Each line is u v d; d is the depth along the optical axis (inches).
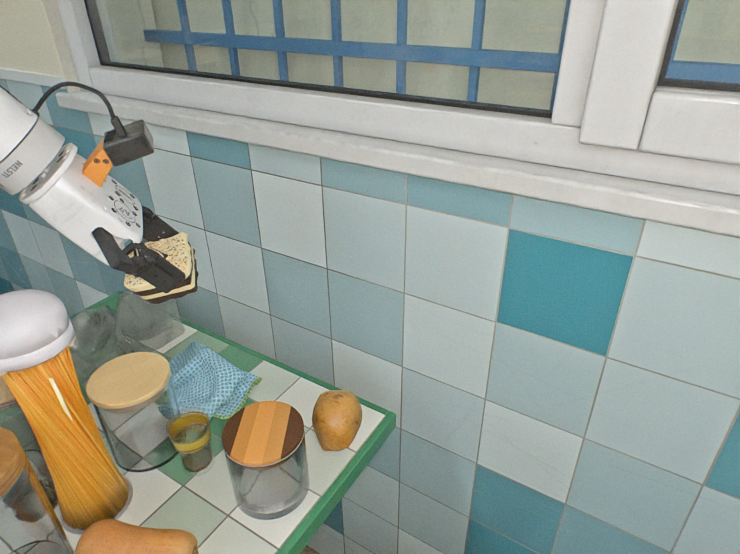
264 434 24.76
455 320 30.57
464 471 35.98
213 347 37.46
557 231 24.82
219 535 24.87
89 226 19.98
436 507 39.52
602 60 20.82
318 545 53.14
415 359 33.79
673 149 20.83
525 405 30.51
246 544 24.46
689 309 23.09
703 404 24.64
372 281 32.83
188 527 25.25
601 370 26.79
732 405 23.92
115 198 21.32
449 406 33.99
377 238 31.07
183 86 35.83
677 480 27.19
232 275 40.72
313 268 35.29
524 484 33.38
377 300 33.32
